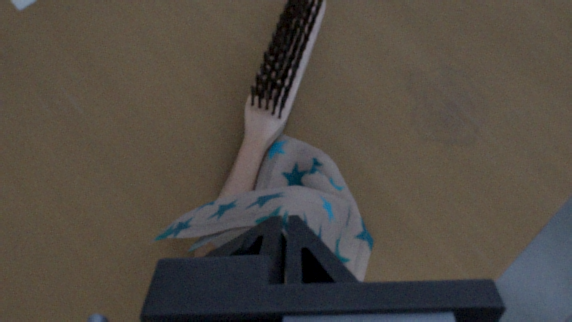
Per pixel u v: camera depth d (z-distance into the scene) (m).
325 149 0.313
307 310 0.086
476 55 0.346
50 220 0.285
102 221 0.287
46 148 0.300
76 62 0.320
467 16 0.356
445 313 0.085
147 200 0.294
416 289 0.087
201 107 0.316
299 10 0.280
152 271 0.280
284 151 0.307
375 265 0.291
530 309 1.179
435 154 0.318
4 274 0.274
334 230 0.227
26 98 0.309
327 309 0.086
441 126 0.325
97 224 0.287
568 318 1.179
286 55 0.291
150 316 0.089
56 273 0.276
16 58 0.318
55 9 0.332
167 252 0.284
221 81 0.324
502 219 0.306
